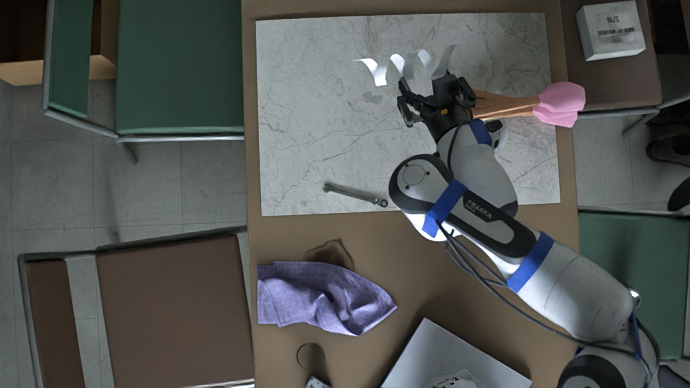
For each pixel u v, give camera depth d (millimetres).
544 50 1655
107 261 1916
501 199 1144
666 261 1909
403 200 1124
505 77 1651
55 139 2396
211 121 1943
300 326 1615
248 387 1929
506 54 1655
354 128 1644
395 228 1630
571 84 1573
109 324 1904
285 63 1655
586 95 1944
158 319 1904
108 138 2395
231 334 1901
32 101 2406
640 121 2155
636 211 1955
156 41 1960
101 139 2395
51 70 1603
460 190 1096
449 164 1195
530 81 1650
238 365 1895
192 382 1892
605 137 2388
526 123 1643
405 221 1631
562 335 997
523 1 1667
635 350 1009
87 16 1773
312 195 1633
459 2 1668
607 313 989
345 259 1625
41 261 1643
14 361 2341
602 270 1034
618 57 1951
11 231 2373
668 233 1914
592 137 2388
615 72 1948
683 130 2389
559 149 1641
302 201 1632
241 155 2389
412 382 1588
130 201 2379
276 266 1622
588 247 1913
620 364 974
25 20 2424
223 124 1942
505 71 1652
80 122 1760
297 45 1658
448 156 1201
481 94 1633
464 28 1660
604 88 1945
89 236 2371
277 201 1632
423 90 1649
